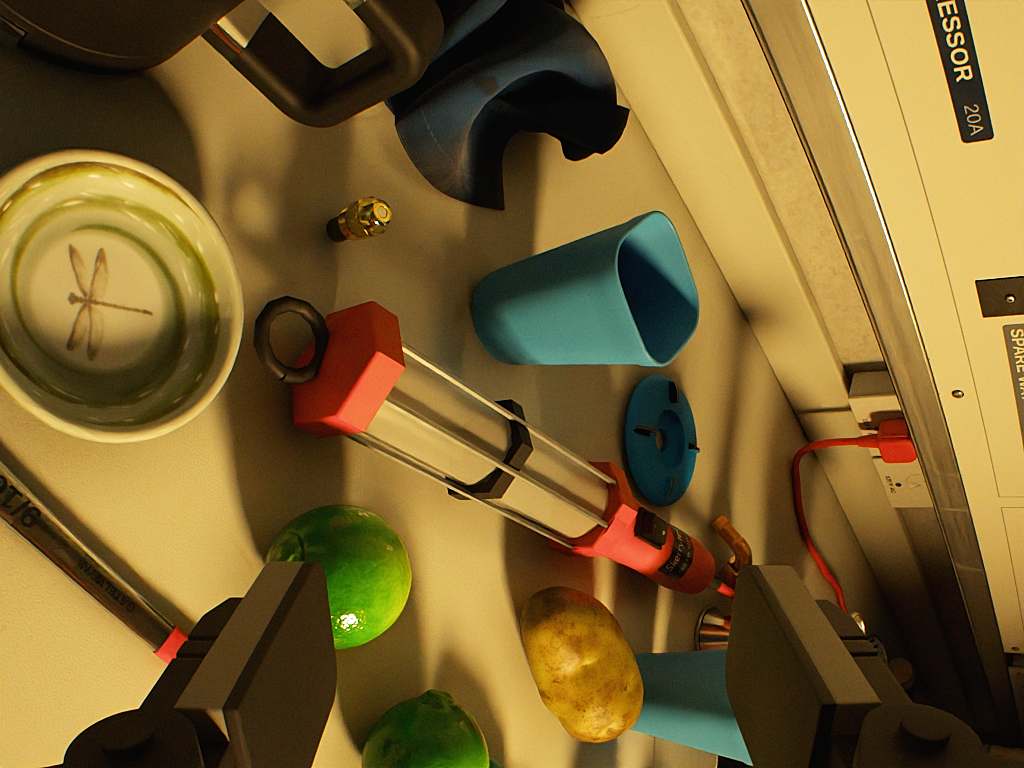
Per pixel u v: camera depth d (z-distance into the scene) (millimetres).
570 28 332
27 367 214
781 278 609
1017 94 307
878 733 76
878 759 72
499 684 427
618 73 481
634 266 391
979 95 314
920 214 381
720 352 626
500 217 409
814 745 84
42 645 232
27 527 222
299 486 318
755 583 106
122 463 253
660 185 542
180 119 257
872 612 998
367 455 347
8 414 219
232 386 288
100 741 62
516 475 364
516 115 368
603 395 496
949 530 640
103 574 244
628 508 429
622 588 523
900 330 464
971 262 398
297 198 304
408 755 321
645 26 446
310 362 290
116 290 238
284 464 311
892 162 359
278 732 85
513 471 361
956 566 687
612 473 433
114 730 64
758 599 105
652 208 534
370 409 295
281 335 305
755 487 689
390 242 348
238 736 74
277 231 298
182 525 274
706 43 461
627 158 506
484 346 399
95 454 245
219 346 263
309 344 308
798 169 531
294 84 262
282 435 309
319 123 273
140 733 64
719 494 633
